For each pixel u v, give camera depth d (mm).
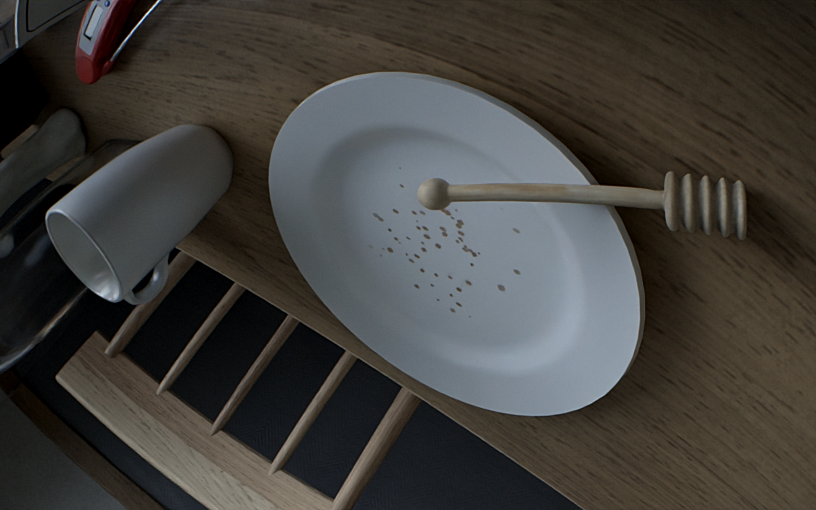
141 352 938
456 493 966
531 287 234
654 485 312
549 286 227
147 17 164
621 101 142
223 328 978
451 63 160
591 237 183
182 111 243
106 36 175
